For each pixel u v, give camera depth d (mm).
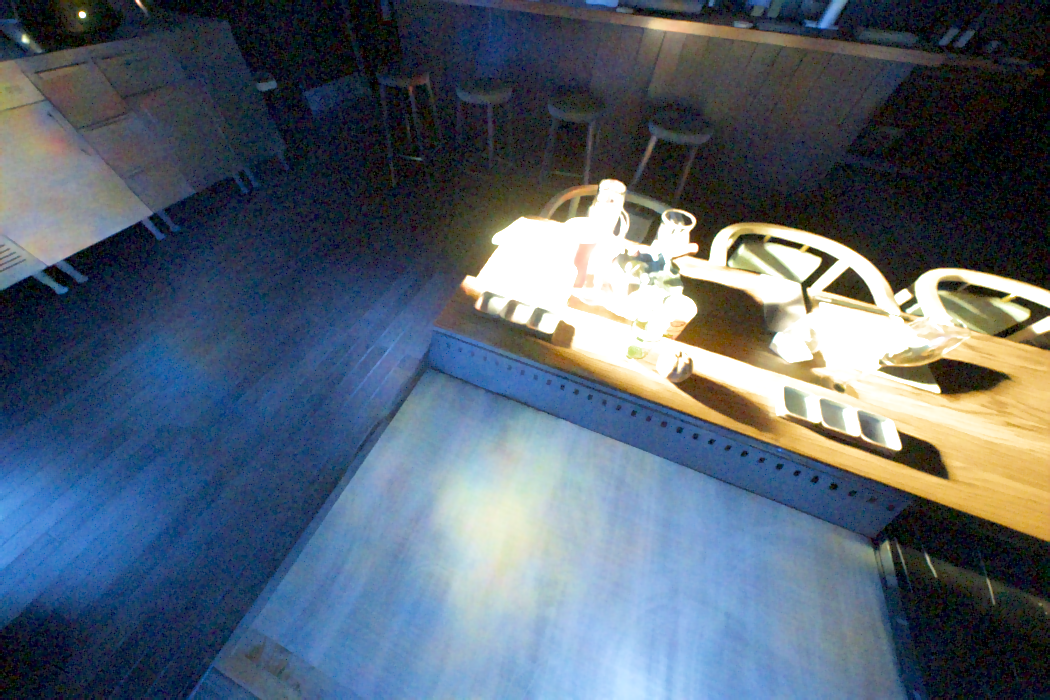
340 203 2455
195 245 2092
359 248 2145
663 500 627
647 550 576
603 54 1963
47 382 1477
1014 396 742
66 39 1632
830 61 1654
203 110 2076
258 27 2701
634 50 1899
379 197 2527
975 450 610
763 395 663
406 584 533
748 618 525
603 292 889
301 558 548
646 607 528
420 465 648
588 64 2024
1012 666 485
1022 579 553
